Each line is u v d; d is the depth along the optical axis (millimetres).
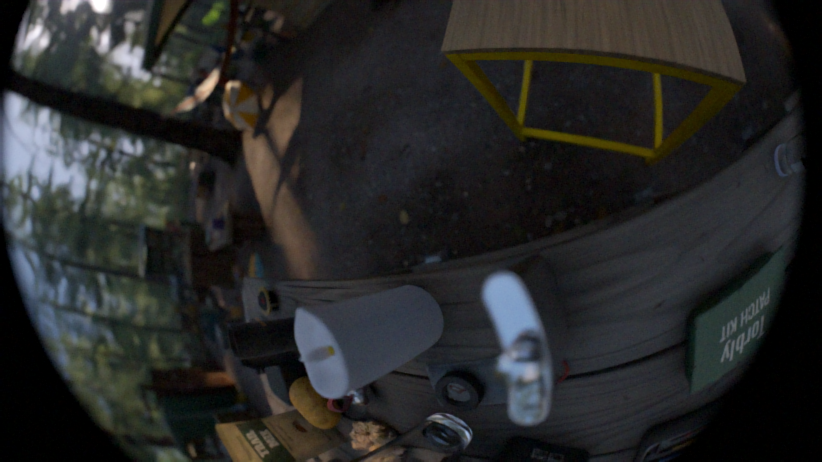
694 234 88
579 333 132
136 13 9498
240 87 2909
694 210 92
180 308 5619
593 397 97
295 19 2570
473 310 196
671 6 163
